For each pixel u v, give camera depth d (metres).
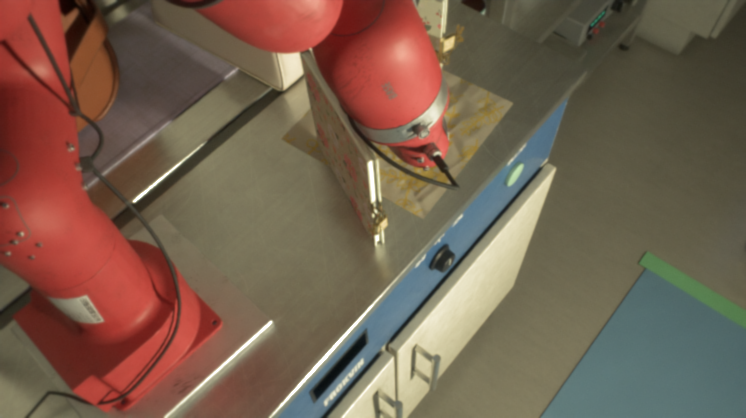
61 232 0.447
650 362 1.452
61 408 0.637
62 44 0.482
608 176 1.719
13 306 0.700
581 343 1.483
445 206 0.745
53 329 0.587
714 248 1.599
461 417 1.404
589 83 1.891
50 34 0.465
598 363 1.454
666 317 1.506
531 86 0.836
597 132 1.796
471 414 1.407
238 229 0.737
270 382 0.644
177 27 0.886
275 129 0.812
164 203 0.759
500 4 1.013
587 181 1.713
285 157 0.788
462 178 0.764
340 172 0.727
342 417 0.827
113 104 0.838
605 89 1.877
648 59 1.933
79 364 0.569
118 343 0.578
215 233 0.736
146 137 0.808
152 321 0.588
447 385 1.442
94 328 0.568
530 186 1.000
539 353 1.473
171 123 0.822
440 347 1.110
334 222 0.738
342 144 0.647
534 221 1.140
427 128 0.459
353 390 0.844
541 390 1.429
